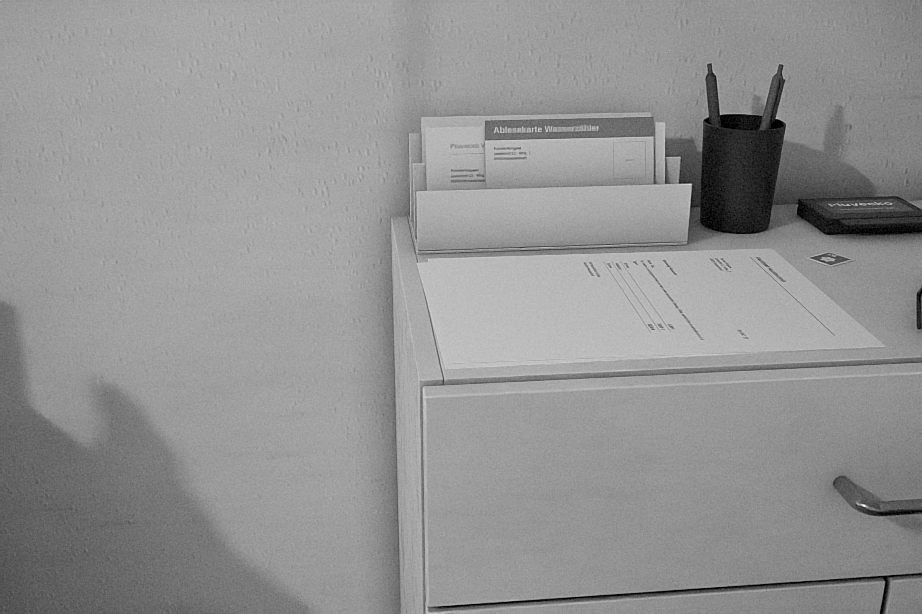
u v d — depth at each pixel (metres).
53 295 1.004
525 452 0.673
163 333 1.031
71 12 0.913
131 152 0.963
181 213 0.989
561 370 0.679
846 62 1.005
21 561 1.107
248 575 1.143
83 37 0.922
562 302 0.786
